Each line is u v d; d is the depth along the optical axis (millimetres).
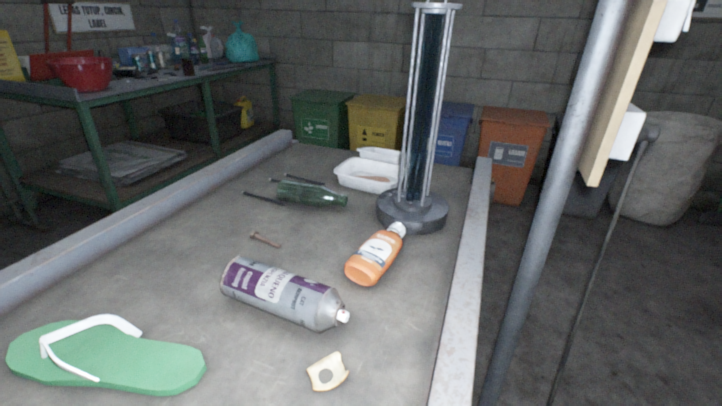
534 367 1391
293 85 3289
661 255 2073
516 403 1260
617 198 2455
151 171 2339
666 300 1741
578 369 1388
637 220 2422
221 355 470
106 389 425
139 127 3039
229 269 537
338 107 2687
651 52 2313
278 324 519
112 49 2707
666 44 2271
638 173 2297
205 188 874
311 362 464
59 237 2087
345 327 517
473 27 2594
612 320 1617
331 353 477
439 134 2496
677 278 1892
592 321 1609
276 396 422
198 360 451
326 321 483
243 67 2818
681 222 2418
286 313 496
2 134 2134
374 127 2639
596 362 1418
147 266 627
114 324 481
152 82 2158
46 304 542
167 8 3081
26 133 2292
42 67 1945
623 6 551
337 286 593
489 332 1539
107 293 566
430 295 580
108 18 2626
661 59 2311
